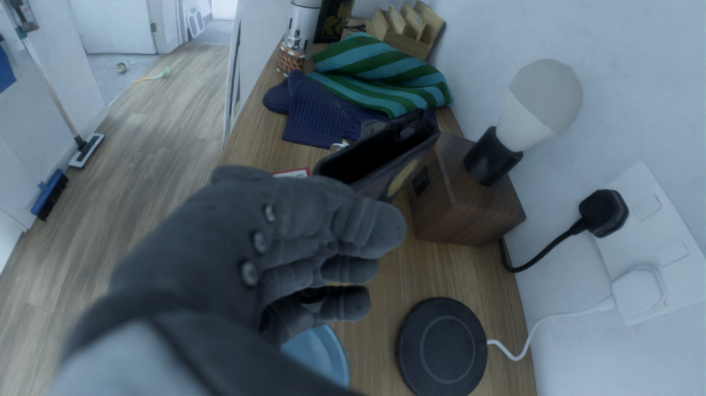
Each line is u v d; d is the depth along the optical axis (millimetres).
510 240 278
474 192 203
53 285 612
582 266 175
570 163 203
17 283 535
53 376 447
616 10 126
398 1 633
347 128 308
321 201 54
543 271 221
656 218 101
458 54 430
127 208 911
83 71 841
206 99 1429
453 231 224
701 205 77
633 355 103
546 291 211
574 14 175
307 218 52
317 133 285
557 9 197
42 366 444
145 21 1347
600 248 146
